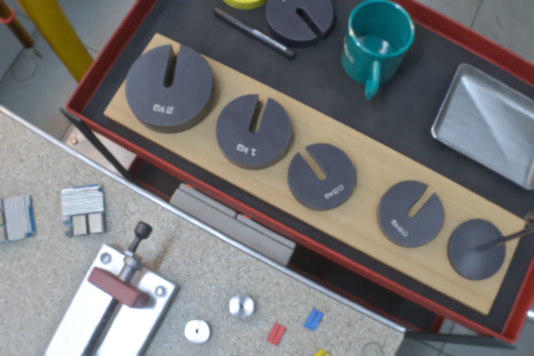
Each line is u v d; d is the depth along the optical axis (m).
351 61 0.677
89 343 0.581
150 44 0.714
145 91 0.664
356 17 0.664
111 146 1.507
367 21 0.693
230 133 0.659
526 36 1.627
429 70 0.724
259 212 0.633
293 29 0.712
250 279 0.643
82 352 0.580
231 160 0.658
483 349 1.383
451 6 1.647
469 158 0.682
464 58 0.730
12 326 0.622
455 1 1.653
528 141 0.699
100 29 1.613
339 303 0.637
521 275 0.655
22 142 0.683
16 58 1.591
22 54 1.592
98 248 0.650
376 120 0.705
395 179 0.670
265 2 0.746
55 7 0.897
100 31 1.611
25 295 0.633
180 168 0.686
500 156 0.693
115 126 0.699
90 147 1.506
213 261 0.648
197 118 0.669
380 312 0.939
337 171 0.657
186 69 0.672
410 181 0.655
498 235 0.642
